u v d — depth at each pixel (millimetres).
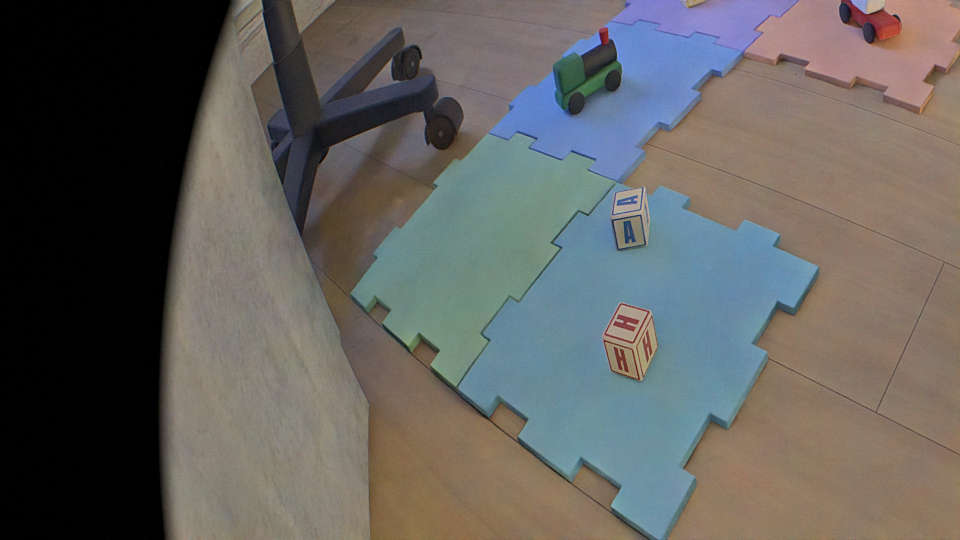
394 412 588
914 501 593
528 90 901
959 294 729
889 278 733
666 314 670
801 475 598
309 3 1205
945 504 594
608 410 604
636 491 563
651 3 1055
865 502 589
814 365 663
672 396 618
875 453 616
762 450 608
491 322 649
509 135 835
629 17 1026
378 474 547
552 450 575
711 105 894
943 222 790
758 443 611
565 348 638
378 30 1119
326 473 435
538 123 850
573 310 665
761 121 877
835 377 657
